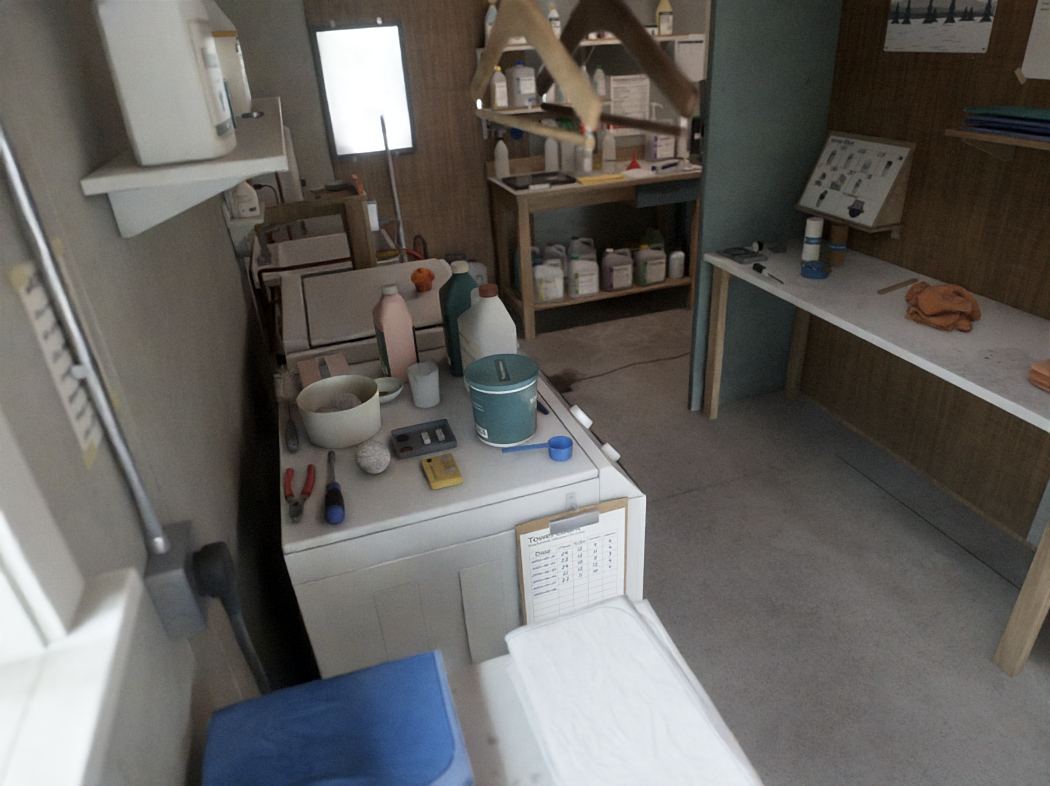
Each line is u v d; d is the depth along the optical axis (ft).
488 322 4.641
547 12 12.864
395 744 2.523
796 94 9.009
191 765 2.626
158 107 2.792
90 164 2.947
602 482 4.228
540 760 2.689
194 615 2.691
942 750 5.610
